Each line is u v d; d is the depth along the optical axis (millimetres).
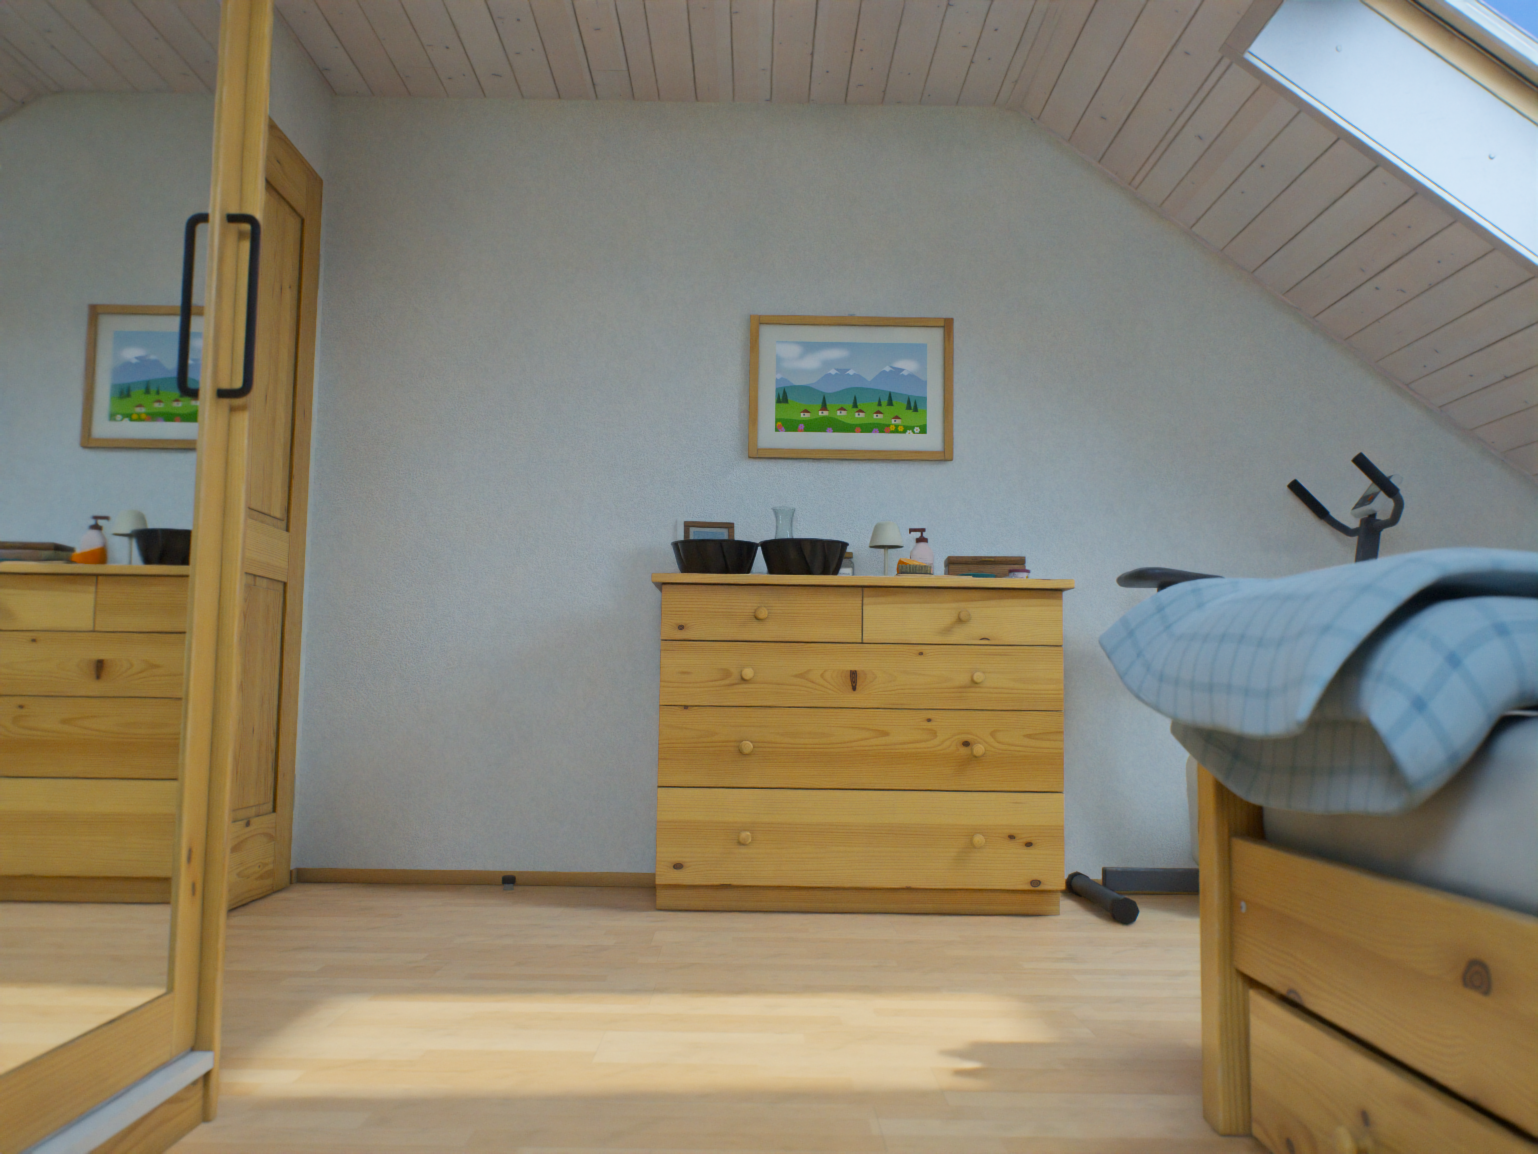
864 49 3807
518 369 4073
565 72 3975
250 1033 2184
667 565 4018
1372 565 1284
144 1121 1562
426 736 3965
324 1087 1892
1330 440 4065
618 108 4154
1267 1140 1588
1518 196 3186
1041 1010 2430
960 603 3518
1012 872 3452
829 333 4074
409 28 3725
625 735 3969
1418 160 3193
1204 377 4082
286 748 3750
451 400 4063
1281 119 3354
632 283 4100
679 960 2841
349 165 4131
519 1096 1863
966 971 2770
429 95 4141
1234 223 3912
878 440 4044
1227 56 3258
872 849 3456
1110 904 3427
